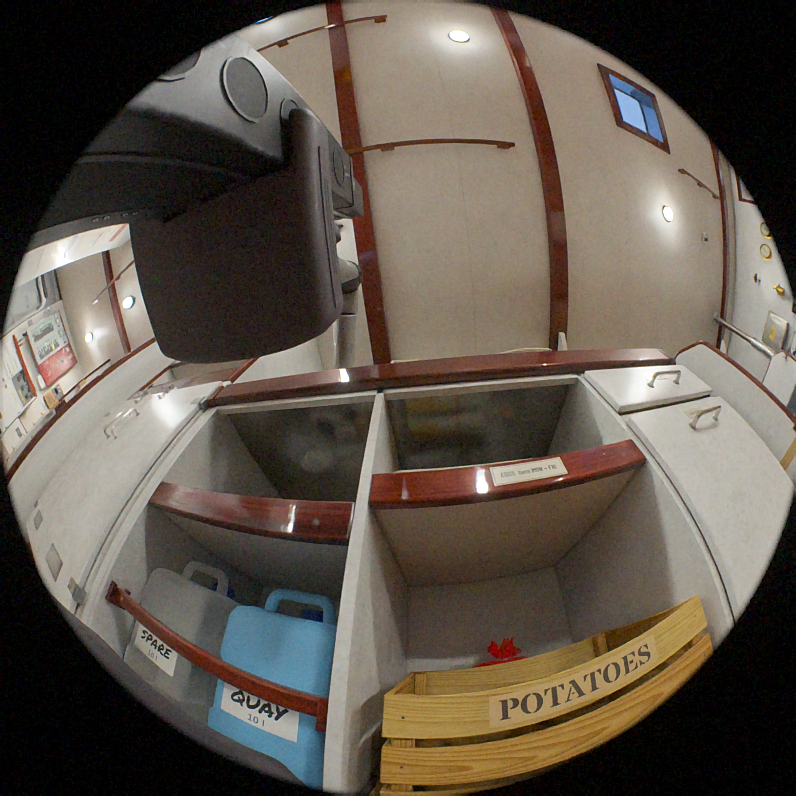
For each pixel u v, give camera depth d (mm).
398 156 1013
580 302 1353
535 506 359
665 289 1183
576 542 491
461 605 560
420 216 1204
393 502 330
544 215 1124
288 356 1188
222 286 204
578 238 1159
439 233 1248
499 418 639
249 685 120
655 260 1098
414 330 1519
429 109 817
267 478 828
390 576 417
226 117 59
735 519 109
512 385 546
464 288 1390
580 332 1441
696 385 375
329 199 199
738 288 839
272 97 84
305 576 458
